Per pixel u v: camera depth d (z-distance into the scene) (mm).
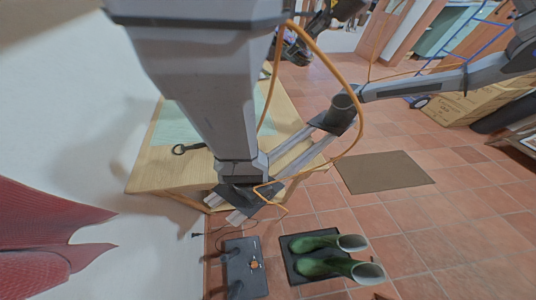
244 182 283
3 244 204
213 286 864
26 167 247
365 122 1801
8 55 251
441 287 883
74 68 353
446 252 991
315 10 4846
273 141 546
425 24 2237
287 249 980
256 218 1100
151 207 523
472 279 907
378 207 1168
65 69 333
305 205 1166
